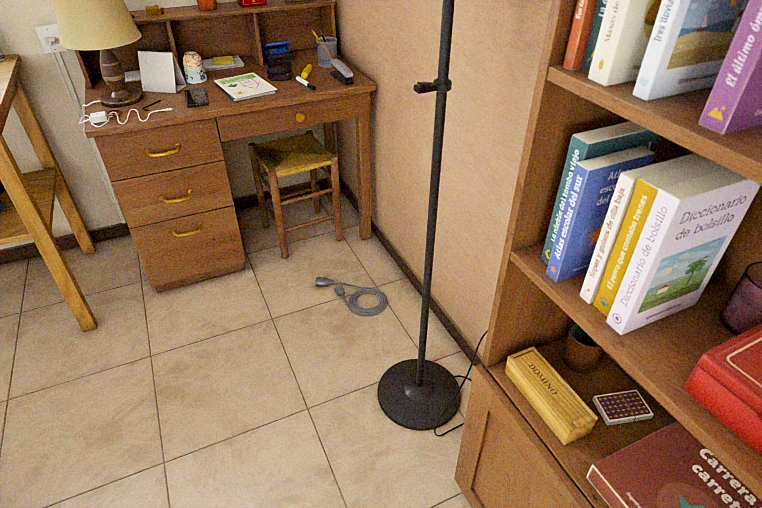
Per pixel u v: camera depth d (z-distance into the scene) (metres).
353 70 2.006
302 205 2.604
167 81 1.797
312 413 1.634
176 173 1.782
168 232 1.899
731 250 0.785
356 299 2.044
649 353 0.701
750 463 0.574
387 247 2.285
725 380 0.592
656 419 0.982
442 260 1.811
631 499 0.812
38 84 1.904
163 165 1.746
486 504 1.247
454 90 1.446
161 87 1.808
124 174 1.707
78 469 1.483
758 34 0.461
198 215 1.911
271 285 2.119
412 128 1.756
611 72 0.614
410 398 1.648
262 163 2.080
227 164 2.406
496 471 1.143
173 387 1.712
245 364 1.790
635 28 0.590
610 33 0.597
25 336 1.892
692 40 0.561
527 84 1.155
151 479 1.460
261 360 1.805
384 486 1.445
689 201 0.593
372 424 1.603
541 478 0.948
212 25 2.021
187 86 1.864
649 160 0.733
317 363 1.795
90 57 1.909
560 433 0.938
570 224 0.749
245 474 1.473
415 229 1.960
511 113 1.236
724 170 0.639
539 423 0.975
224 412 1.636
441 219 1.733
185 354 1.826
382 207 2.233
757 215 0.735
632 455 0.872
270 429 1.588
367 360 1.806
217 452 1.527
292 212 2.553
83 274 2.172
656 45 0.556
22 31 1.793
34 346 1.854
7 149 1.477
